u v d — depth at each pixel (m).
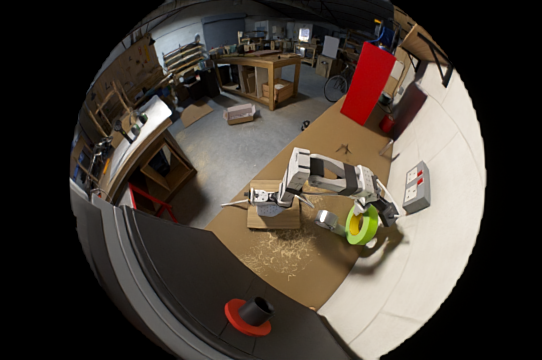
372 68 0.343
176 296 0.051
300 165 0.180
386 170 0.499
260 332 0.062
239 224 0.391
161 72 1.577
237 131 1.814
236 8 2.514
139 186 1.036
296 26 4.808
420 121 0.306
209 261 0.160
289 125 1.883
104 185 0.393
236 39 4.973
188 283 0.080
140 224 0.080
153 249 0.075
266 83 1.910
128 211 0.070
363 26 2.741
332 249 0.354
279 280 0.310
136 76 0.968
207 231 0.275
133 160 0.576
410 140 0.382
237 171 1.502
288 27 5.136
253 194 0.351
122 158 0.522
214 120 1.961
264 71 1.690
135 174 1.063
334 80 3.079
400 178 0.370
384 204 0.217
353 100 0.561
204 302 0.070
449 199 0.086
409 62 0.421
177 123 2.006
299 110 2.087
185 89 2.289
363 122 0.614
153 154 0.837
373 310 0.106
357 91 0.502
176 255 0.104
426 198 0.158
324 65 2.810
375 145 0.572
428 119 0.234
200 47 3.900
